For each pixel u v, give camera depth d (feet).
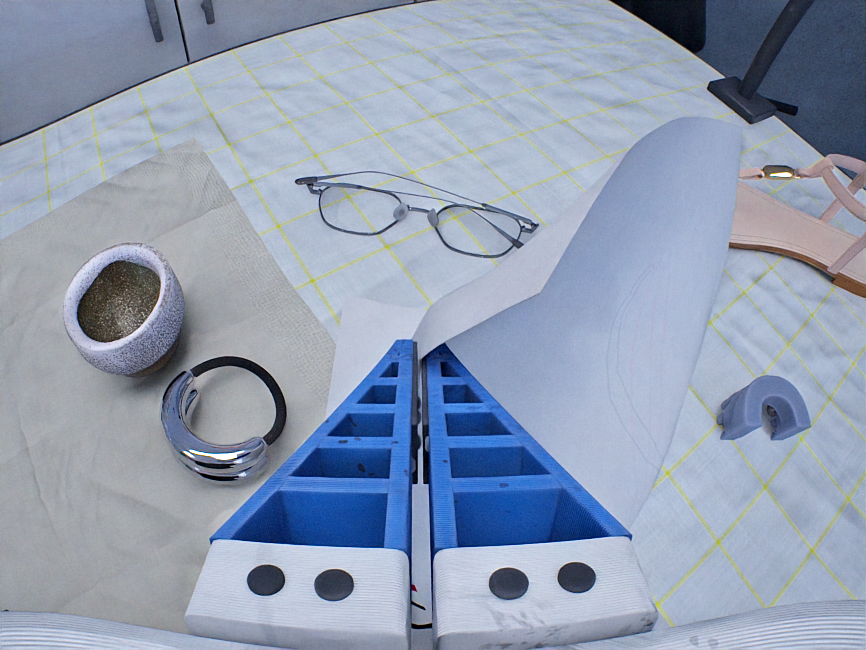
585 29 1.498
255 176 0.984
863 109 3.184
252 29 1.918
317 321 0.810
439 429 0.273
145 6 1.548
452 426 0.295
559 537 0.229
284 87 1.162
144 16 1.577
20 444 0.650
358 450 0.257
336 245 0.902
